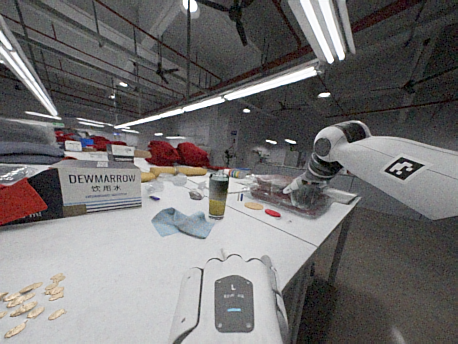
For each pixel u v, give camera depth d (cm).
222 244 41.8
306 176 37.5
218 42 526.9
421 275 183.9
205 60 614.9
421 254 229.5
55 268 30.4
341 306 129.7
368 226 309.6
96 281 28.0
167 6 342.3
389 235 279.4
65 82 993.5
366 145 23.3
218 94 217.0
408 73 540.9
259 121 980.7
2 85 906.0
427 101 729.7
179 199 76.2
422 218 378.9
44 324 21.9
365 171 23.3
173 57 534.3
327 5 82.9
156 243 39.7
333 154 27.1
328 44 110.4
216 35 499.2
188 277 12.5
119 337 20.6
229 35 493.6
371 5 356.5
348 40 107.5
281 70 152.9
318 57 120.9
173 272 31.0
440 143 916.0
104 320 22.4
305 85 664.1
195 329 8.6
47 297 25.2
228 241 43.6
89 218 49.8
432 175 18.0
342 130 26.4
